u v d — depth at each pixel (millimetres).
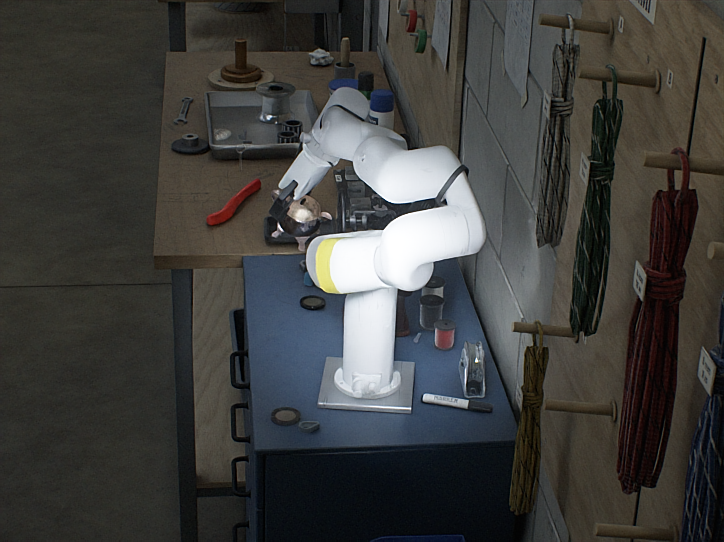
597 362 2030
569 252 2177
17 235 5350
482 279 3006
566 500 2226
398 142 2449
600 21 1924
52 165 5972
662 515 1747
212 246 3277
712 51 1542
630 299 1863
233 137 3891
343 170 3685
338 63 4284
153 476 3982
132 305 4884
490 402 2652
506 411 2625
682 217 1481
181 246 3271
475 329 2904
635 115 1825
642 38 1790
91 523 3779
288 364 2750
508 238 2735
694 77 1600
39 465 4010
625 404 1610
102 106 6631
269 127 3970
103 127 6389
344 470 2523
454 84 3182
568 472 2210
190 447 3503
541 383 2158
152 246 5307
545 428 2358
